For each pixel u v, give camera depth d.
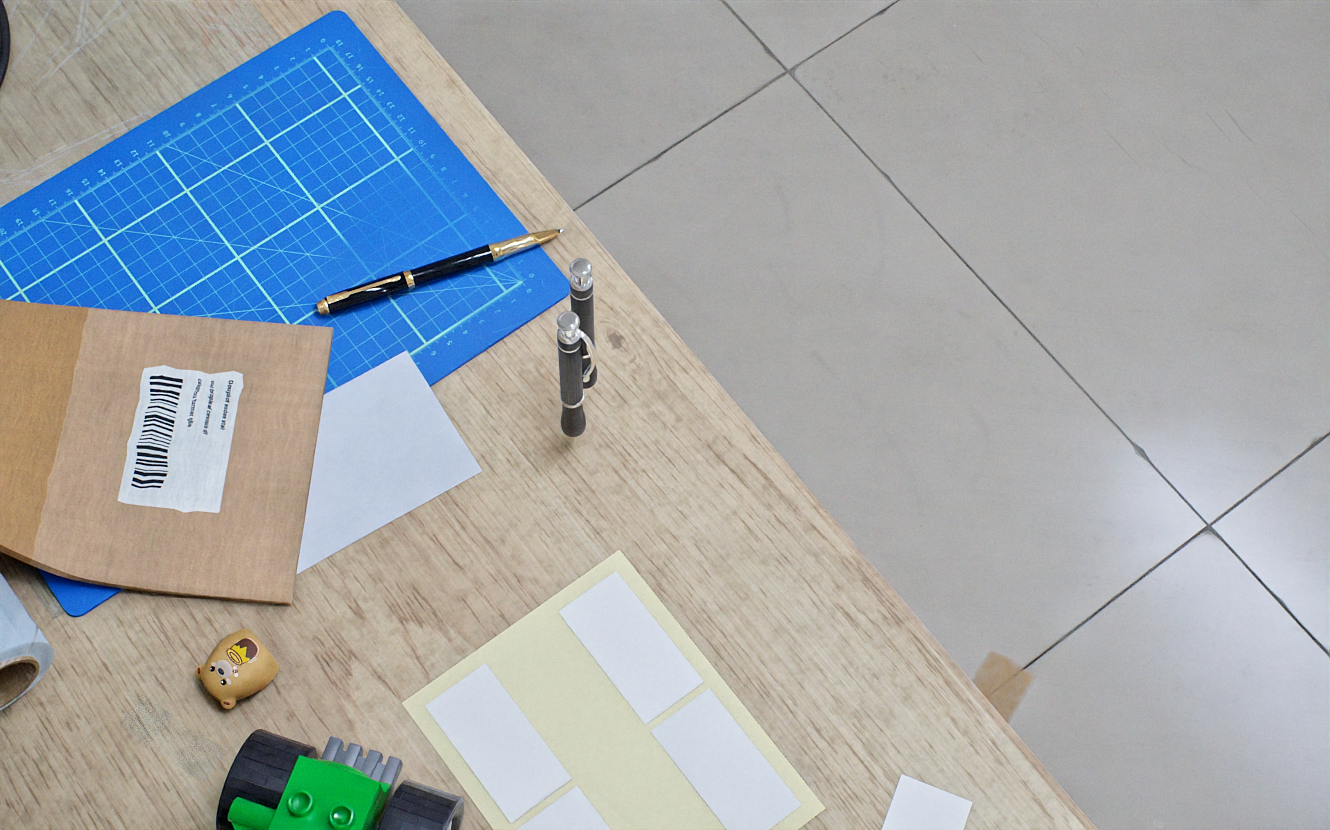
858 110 1.973
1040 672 1.742
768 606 0.978
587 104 1.972
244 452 1.000
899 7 2.023
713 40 2.004
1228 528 1.799
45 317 1.029
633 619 0.973
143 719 0.952
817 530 0.994
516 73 1.986
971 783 0.943
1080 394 1.851
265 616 0.973
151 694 0.956
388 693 0.958
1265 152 1.958
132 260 1.048
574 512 0.997
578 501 0.999
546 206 1.067
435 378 1.022
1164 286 1.897
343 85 1.093
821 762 0.947
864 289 1.892
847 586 0.982
